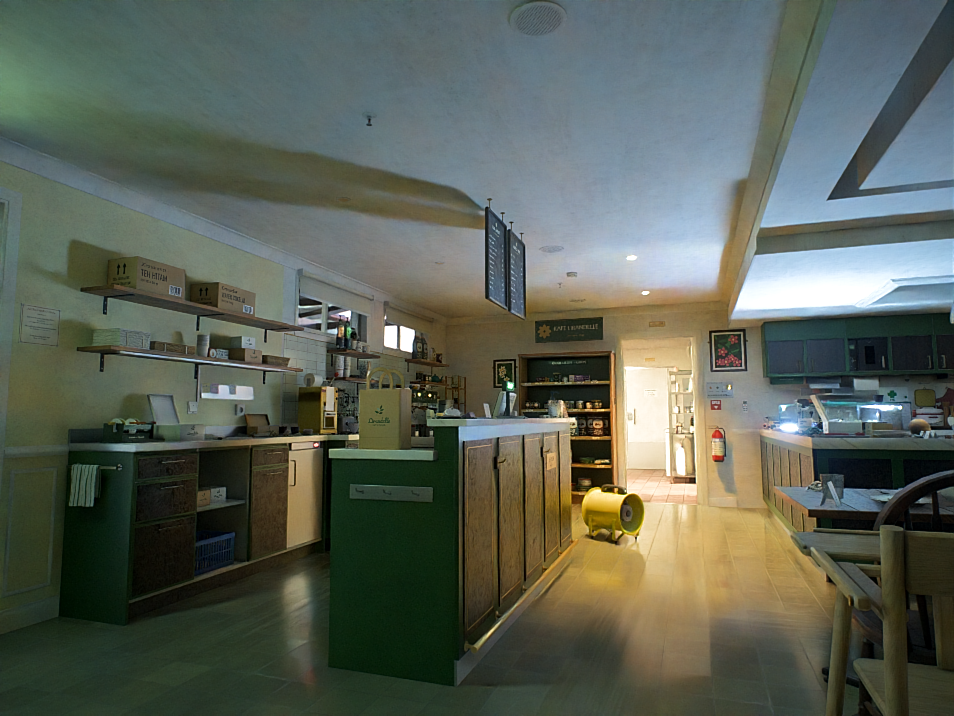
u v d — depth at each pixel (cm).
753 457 714.0
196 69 244.2
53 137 302.9
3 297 306.5
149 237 392.4
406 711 219.7
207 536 410.2
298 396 514.2
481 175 351.9
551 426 410.2
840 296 546.5
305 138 304.8
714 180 360.4
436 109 276.5
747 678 246.5
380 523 256.9
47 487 325.1
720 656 269.3
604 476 767.4
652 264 558.0
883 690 110.4
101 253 359.9
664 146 314.9
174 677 249.1
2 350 305.0
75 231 345.1
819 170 296.6
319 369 565.6
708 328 743.7
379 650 251.8
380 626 252.6
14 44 227.6
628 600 352.0
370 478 260.4
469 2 205.3
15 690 237.6
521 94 263.9
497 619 287.1
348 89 259.4
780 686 239.1
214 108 275.0
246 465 404.8
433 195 383.4
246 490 402.9
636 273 592.8
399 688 238.4
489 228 387.9
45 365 326.4
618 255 526.7
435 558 247.2
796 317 661.2
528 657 268.8
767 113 277.9
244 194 380.7
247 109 276.0
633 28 219.3
